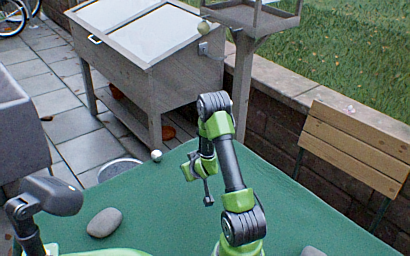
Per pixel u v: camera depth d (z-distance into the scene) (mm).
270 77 1910
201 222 1059
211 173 874
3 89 1767
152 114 1872
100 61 2204
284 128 1907
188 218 1070
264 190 1176
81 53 2453
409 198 1464
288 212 1098
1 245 1821
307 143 1483
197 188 1176
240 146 1352
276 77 1912
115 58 1990
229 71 2050
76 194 552
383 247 993
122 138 2600
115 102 2676
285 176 1212
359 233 1031
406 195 1471
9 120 1633
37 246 548
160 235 1016
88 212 1080
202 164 876
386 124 1559
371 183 1312
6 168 1732
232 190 698
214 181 1206
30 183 529
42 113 2849
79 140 2567
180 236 1015
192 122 2690
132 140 2583
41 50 3885
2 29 4388
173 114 2558
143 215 1076
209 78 2018
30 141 1748
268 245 997
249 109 2073
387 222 1594
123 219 1061
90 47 2260
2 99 1729
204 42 1858
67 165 2350
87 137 2599
